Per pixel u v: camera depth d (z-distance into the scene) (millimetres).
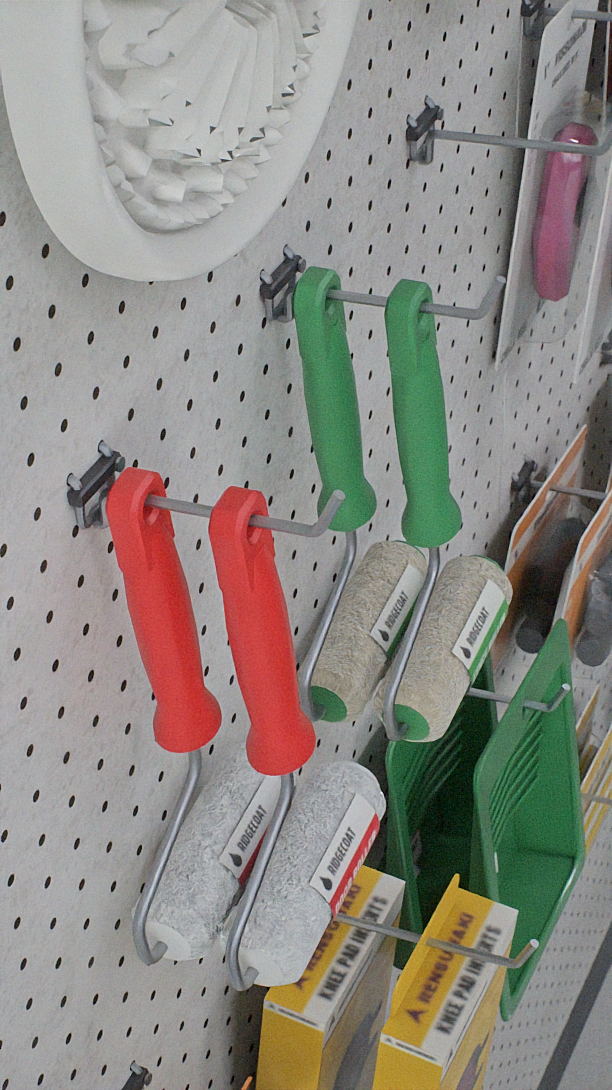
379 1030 1216
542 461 1476
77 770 870
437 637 1046
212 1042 1112
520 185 1265
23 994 873
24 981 871
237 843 939
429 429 952
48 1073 917
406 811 1279
